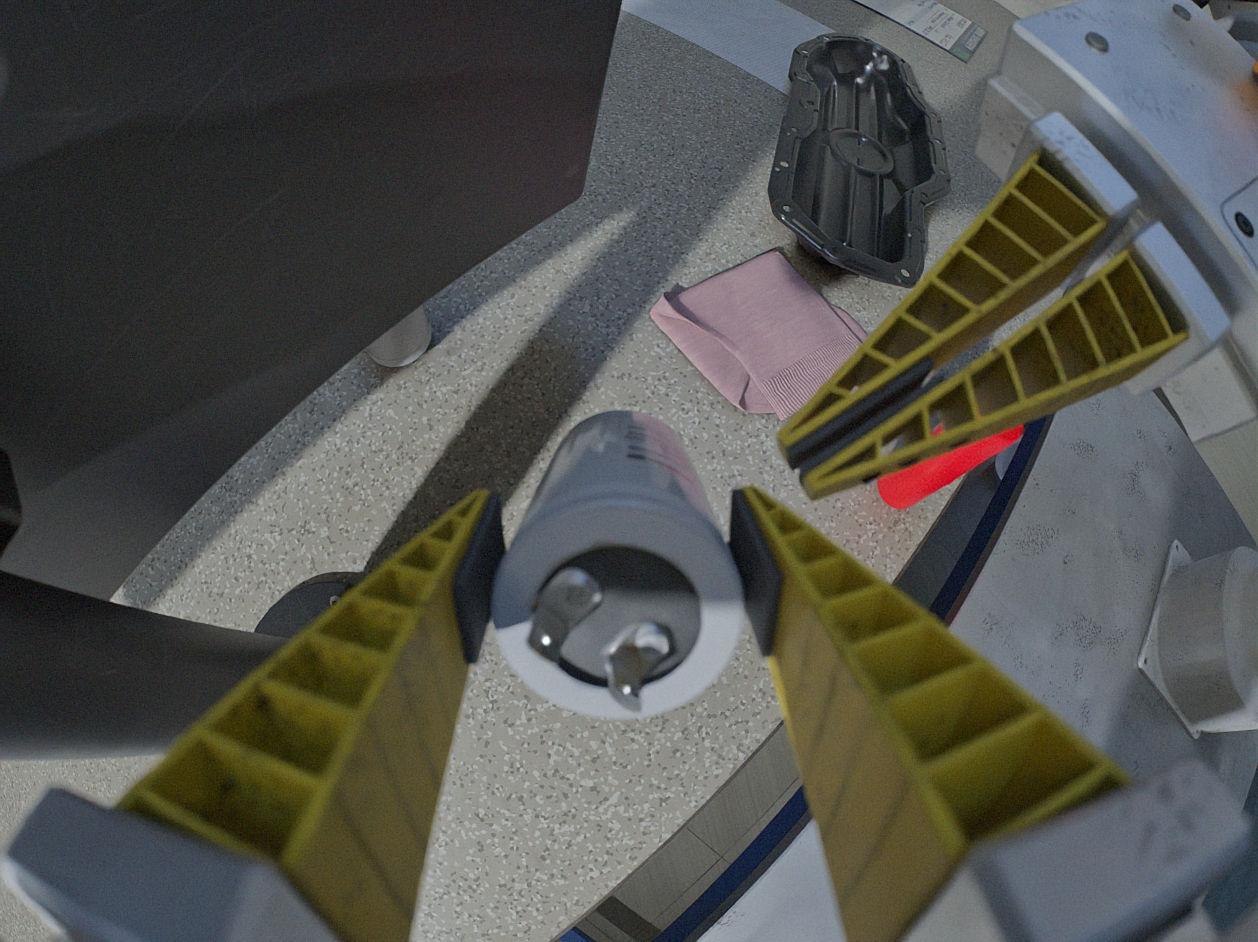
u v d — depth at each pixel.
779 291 0.377
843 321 0.377
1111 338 0.084
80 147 0.060
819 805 0.060
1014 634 0.308
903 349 0.105
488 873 0.251
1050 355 0.084
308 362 0.188
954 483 0.347
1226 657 0.235
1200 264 0.072
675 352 0.360
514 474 0.325
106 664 0.092
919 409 0.091
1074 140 0.081
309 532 0.303
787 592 0.079
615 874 0.256
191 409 0.149
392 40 0.103
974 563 0.345
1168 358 0.082
